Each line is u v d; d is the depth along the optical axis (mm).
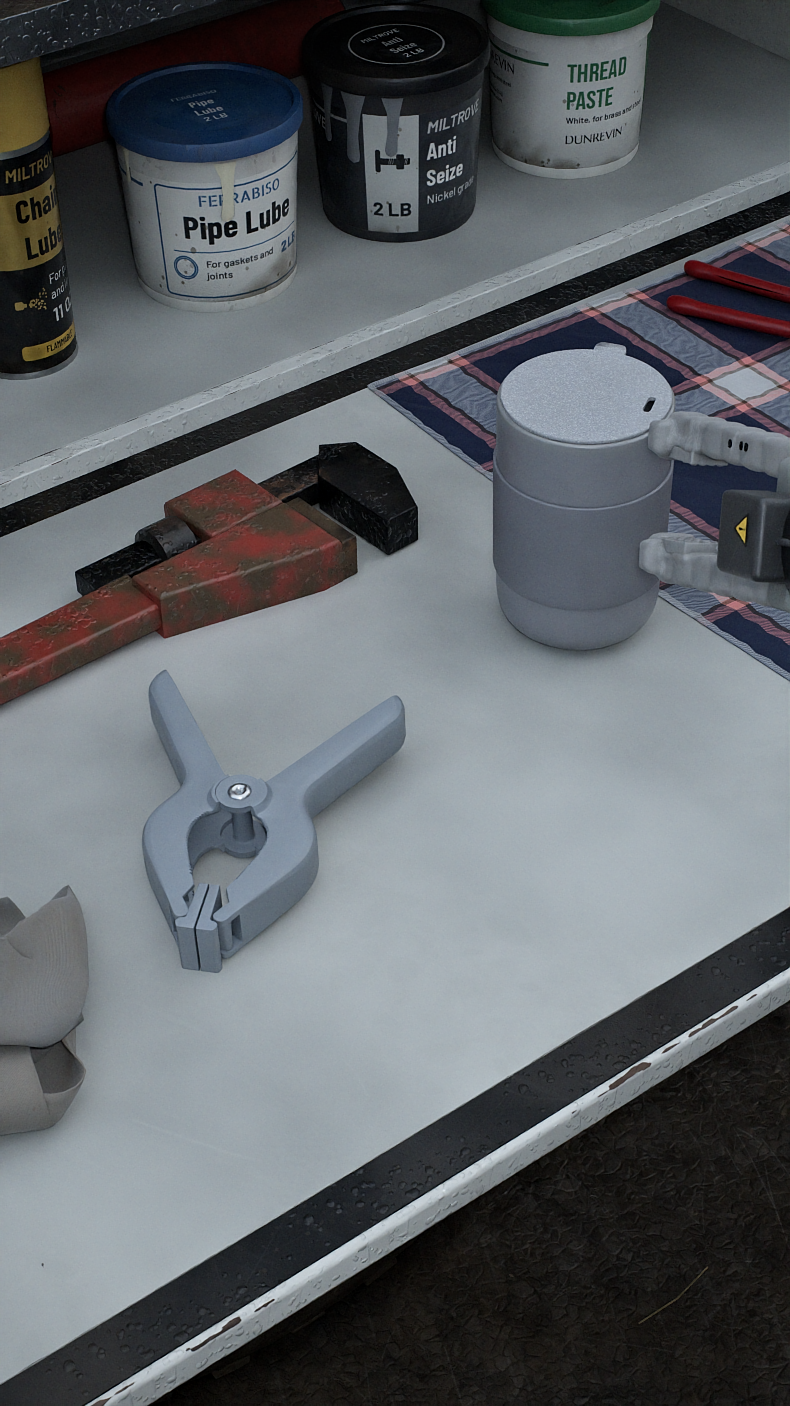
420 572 1198
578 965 973
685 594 1177
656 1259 2101
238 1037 944
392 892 1010
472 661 1138
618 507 1068
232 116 1361
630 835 1036
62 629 1130
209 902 965
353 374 1356
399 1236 878
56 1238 865
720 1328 2041
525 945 983
